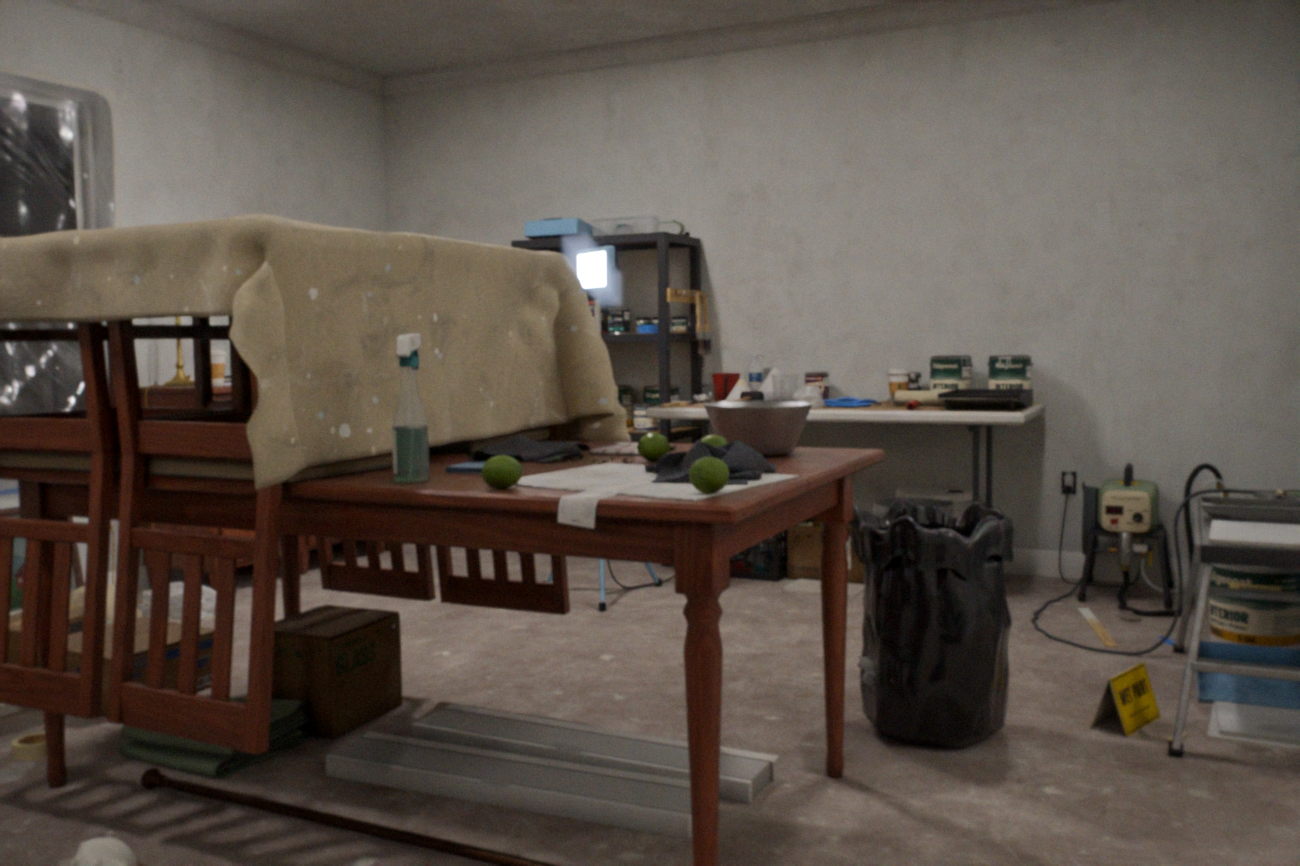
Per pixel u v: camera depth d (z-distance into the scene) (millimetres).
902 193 4945
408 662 3622
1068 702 3135
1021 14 4685
